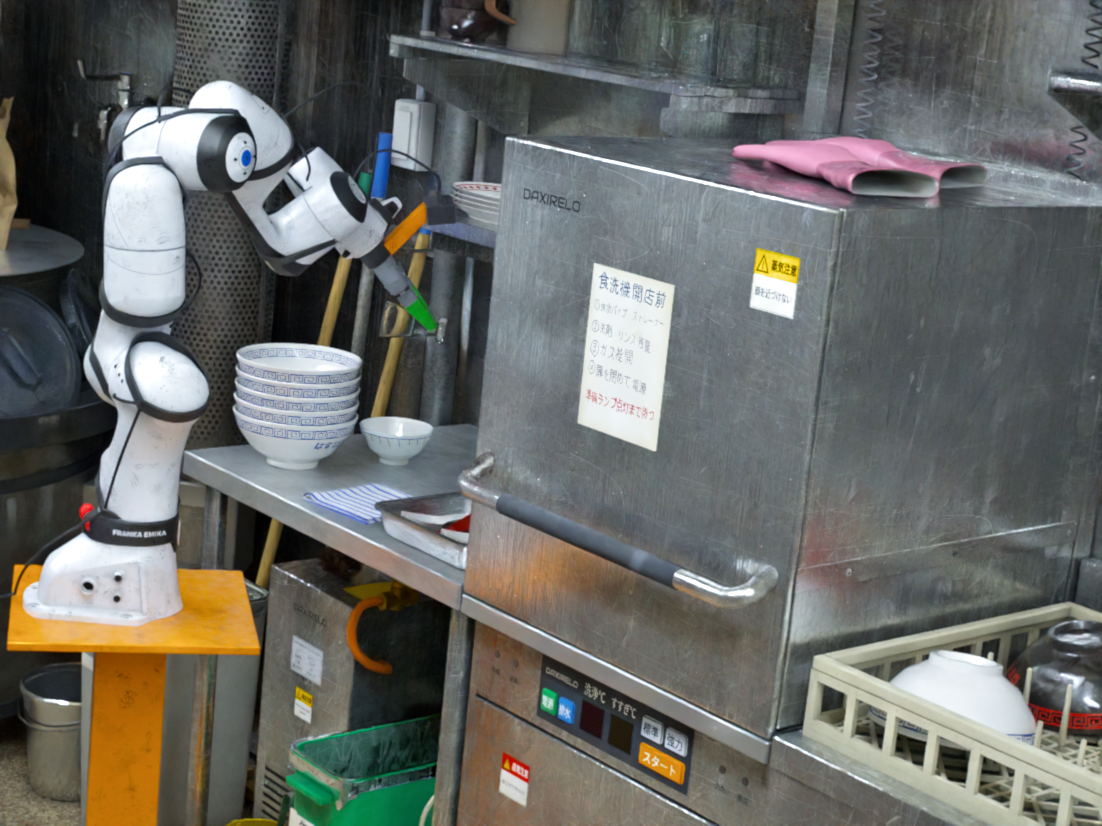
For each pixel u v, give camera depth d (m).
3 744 4.251
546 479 2.800
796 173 2.704
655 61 3.457
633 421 2.661
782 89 3.184
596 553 2.642
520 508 2.751
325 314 4.086
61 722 3.962
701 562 2.586
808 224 2.412
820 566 2.502
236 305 4.126
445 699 3.051
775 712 2.517
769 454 2.485
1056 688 2.593
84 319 4.137
